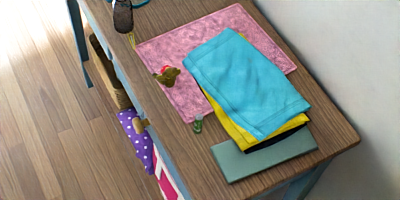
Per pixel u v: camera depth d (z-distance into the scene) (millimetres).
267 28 988
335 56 864
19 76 1799
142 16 979
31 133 1669
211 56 912
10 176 1574
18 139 1652
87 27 1962
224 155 802
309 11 885
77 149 1649
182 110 853
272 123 830
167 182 1172
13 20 1952
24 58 1848
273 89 884
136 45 929
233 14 997
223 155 802
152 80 890
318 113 878
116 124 1520
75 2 1407
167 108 858
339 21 817
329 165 1028
